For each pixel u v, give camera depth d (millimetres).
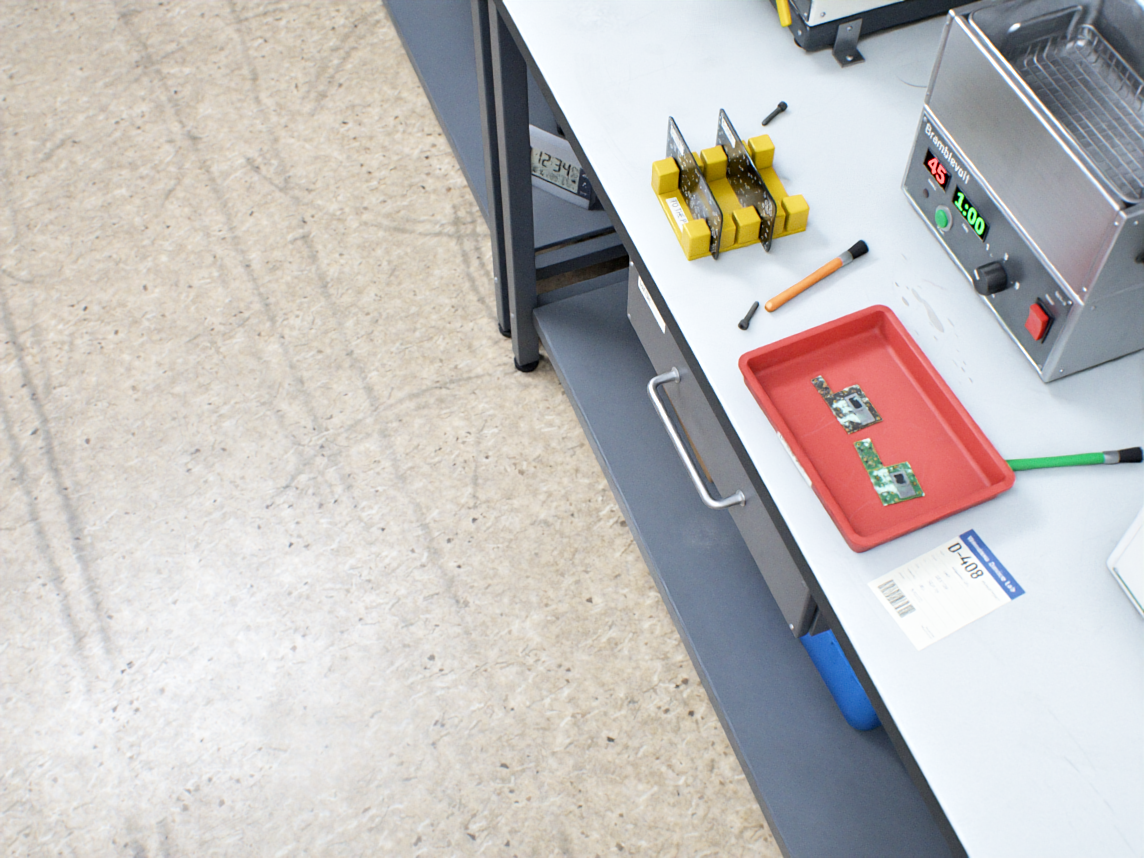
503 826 1955
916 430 1239
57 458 2311
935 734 1083
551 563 2190
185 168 2684
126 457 2311
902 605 1145
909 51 1524
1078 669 1113
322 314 2479
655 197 1407
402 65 2843
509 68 1838
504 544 2210
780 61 1518
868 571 1164
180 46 2878
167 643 2120
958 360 1287
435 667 2092
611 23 1556
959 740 1081
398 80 2818
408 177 2667
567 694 2065
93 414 2360
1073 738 1081
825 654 1826
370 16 2928
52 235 2589
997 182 1223
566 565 2188
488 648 2109
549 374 2399
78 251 2566
